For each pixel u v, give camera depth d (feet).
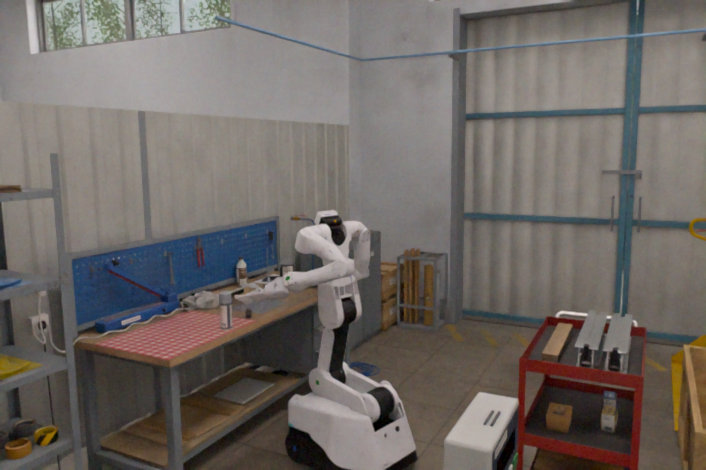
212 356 13.939
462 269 19.710
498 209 19.191
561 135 18.009
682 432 10.645
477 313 19.846
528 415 9.041
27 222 9.630
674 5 16.225
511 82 18.509
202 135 13.217
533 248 18.853
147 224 11.909
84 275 10.040
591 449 7.937
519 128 18.557
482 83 18.910
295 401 10.584
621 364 7.784
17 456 7.897
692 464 7.977
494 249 19.421
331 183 18.609
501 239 19.271
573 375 7.922
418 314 19.339
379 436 9.973
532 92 18.259
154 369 12.296
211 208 13.620
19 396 9.091
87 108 10.522
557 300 18.694
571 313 10.230
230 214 14.245
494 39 18.597
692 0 16.018
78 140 10.394
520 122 18.520
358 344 17.218
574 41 15.769
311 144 17.404
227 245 13.385
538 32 17.970
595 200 17.825
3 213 9.231
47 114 9.840
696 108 16.192
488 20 18.573
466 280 20.003
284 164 16.197
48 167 9.909
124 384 11.617
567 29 17.551
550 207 18.457
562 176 18.147
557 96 17.953
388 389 10.424
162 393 12.513
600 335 8.444
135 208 11.622
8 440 8.285
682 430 10.720
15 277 8.278
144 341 9.694
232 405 11.813
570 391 10.141
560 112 17.824
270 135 15.537
